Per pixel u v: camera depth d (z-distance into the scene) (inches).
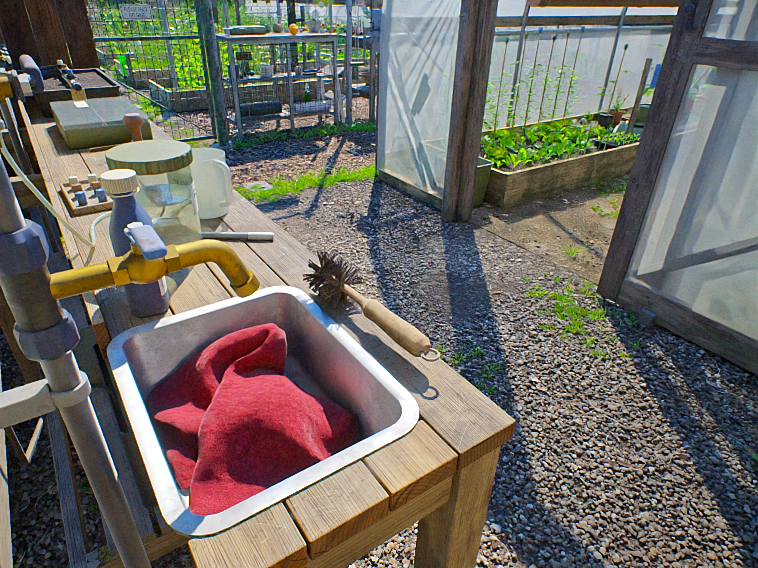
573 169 130.39
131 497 37.80
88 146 53.40
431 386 22.61
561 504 51.56
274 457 23.07
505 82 154.12
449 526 22.69
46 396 16.71
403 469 18.66
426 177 121.56
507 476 54.33
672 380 68.26
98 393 47.24
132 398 21.40
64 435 44.36
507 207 121.70
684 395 66.18
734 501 52.46
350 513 17.06
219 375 26.36
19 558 45.54
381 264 95.72
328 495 17.64
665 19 184.03
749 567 46.42
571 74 169.69
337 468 18.53
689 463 56.19
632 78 190.22
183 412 25.08
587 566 45.91
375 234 107.19
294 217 114.07
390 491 17.87
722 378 69.19
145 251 14.05
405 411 21.10
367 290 87.11
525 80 158.49
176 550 46.20
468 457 19.84
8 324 50.48
